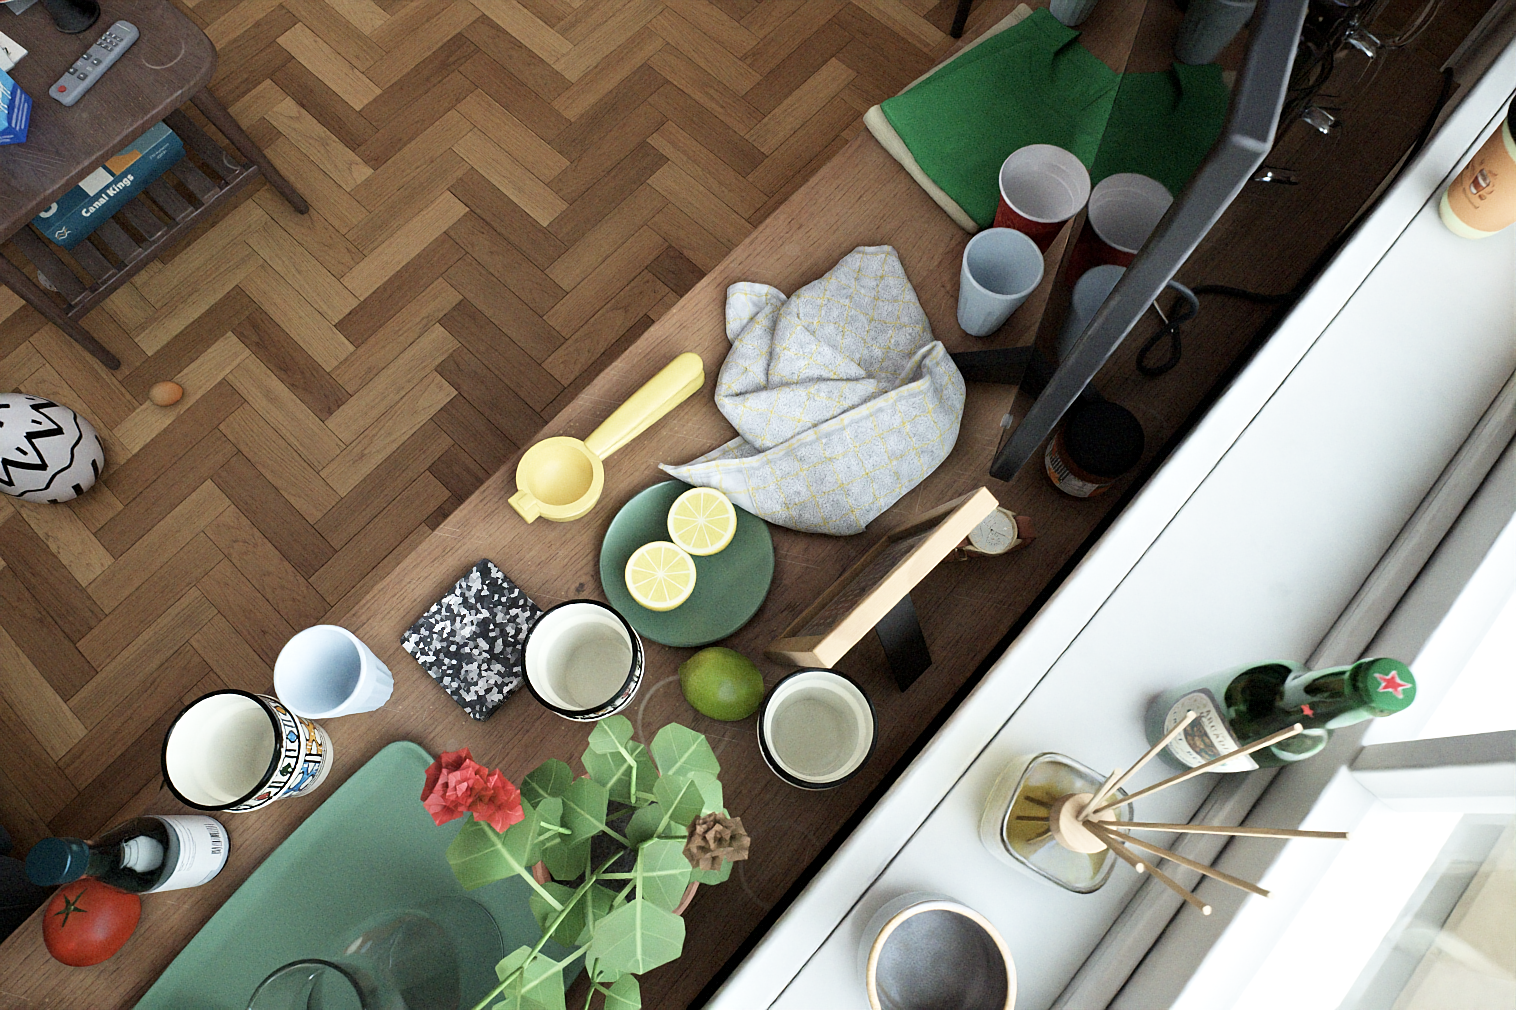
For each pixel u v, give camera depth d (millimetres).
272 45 1982
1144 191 538
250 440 1713
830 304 861
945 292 907
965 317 869
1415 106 978
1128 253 515
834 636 598
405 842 752
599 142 1909
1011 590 820
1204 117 444
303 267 1820
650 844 564
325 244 1836
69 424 1570
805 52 1980
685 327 894
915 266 916
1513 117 632
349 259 1826
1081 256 714
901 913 511
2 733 1554
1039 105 958
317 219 1853
